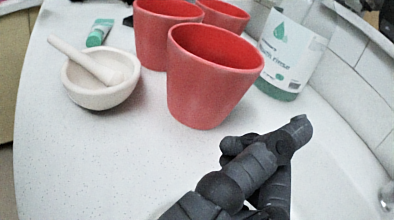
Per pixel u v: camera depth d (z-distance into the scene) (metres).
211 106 0.216
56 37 0.204
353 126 0.353
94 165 0.185
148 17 0.247
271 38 0.299
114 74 0.232
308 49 0.271
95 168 0.183
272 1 0.448
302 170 0.326
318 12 0.364
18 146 0.167
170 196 0.185
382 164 0.292
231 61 0.266
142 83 0.291
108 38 0.366
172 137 0.236
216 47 0.267
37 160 0.166
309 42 0.263
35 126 0.192
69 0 0.474
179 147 0.228
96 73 0.227
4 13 0.470
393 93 0.258
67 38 0.339
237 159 0.076
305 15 0.286
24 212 0.125
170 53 0.202
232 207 0.065
